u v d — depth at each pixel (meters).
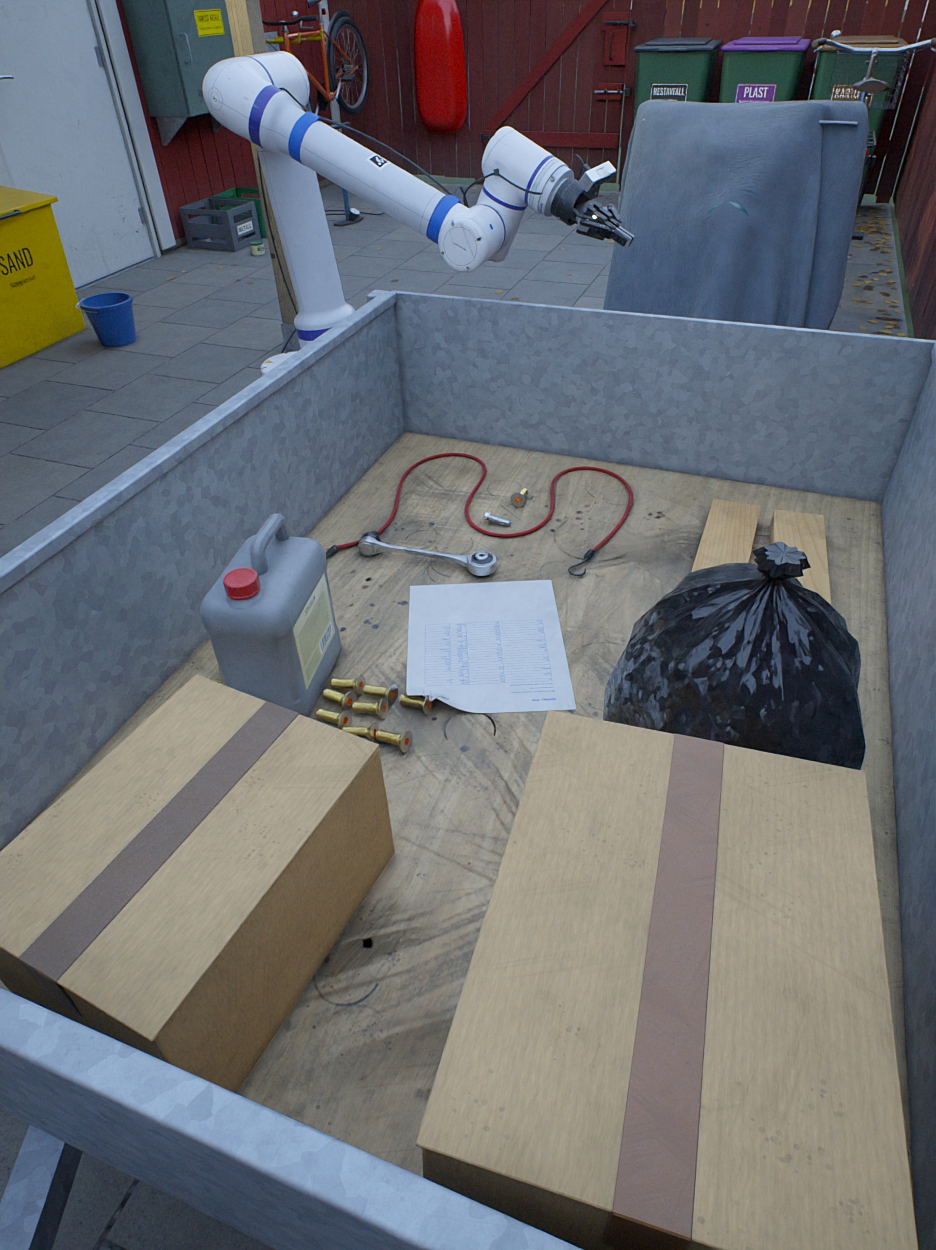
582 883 0.636
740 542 1.398
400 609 1.337
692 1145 0.492
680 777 0.717
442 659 1.235
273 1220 0.587
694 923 0.607
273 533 1.072
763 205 2.217
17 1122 1.195
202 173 5.221
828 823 0.675
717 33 5.334
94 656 1.063
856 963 0.580
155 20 4.357
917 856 0.873
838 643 0.868
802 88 5.353
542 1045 0.541
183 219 5.061
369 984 0.839
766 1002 0.560
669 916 0.612
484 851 0.963
